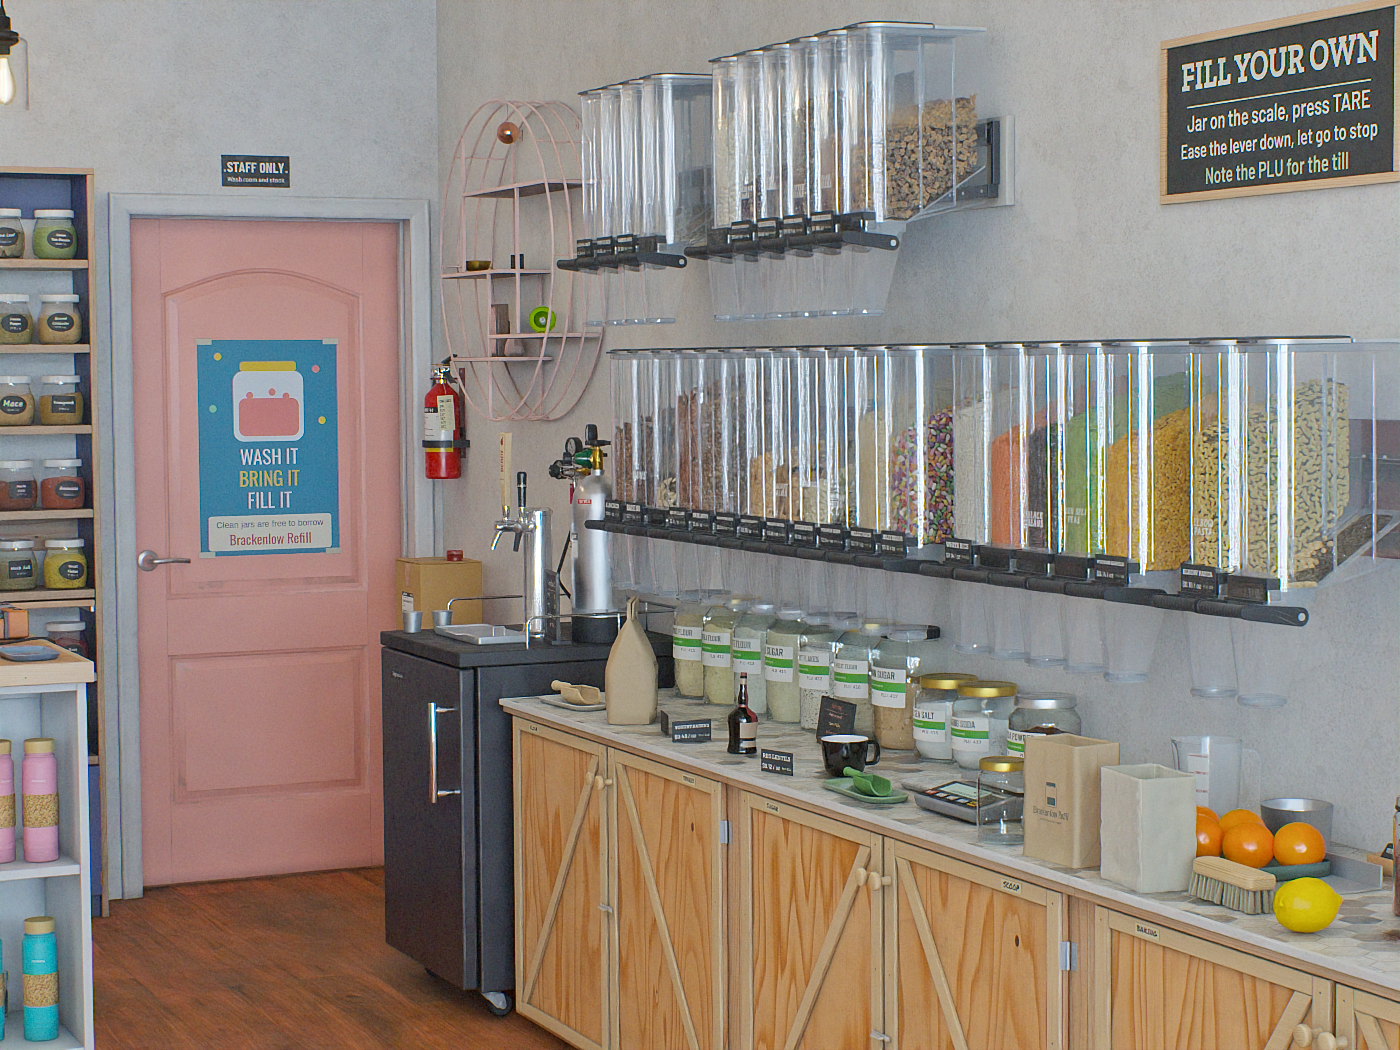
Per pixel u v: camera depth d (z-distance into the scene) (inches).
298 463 324.84
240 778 323.80
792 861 197.42
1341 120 169.54
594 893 232.54
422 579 302.64
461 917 251.59
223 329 320.12
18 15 303.82
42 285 306.48
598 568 257.24
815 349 210.85
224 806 323.11
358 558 329.02
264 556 323.66
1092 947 161.98
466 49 315.48
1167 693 189.46
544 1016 243.56
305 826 327.53
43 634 308.54
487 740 251.49
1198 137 183.45
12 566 298.41
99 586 301.14
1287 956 143.02
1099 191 195.28
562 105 287.46
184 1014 257.56
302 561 325.70
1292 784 176.78
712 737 223.32
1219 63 181.01
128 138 309.78
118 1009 259.76
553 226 292.31
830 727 218.65
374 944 288.10
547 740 241.54
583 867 234.66
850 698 219.89
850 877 188.53
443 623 269.55
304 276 324.13
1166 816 156.97
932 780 197.54
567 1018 239.24
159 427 317.42
